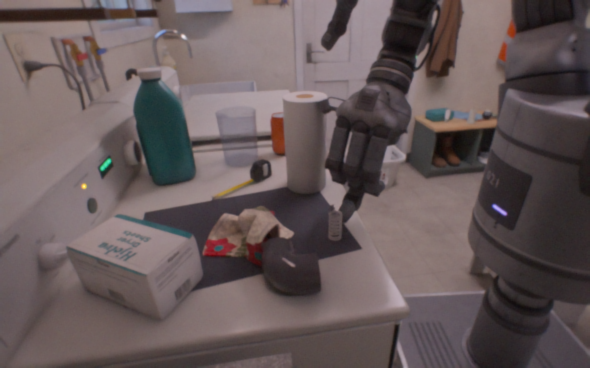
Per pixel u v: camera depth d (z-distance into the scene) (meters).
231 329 0.445
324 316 0.459
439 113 2.594
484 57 2.649
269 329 0.445
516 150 0.665
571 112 0.573
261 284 0.516
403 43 0.583
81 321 0.463
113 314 0.472
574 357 1.032
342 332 0.467
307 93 0.723
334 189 0.783
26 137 0.828
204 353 0.444
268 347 0.458
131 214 0.709
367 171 0.557
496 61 2.681
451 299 1.249
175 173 0.817
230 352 0.450
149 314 0.462
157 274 0.433
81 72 1.060
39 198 0.495
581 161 0.570
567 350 1.053
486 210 0.773
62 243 0.504
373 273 0.531
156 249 0.463
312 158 0.722
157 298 0.440
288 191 0.779
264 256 0.504
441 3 2.400
